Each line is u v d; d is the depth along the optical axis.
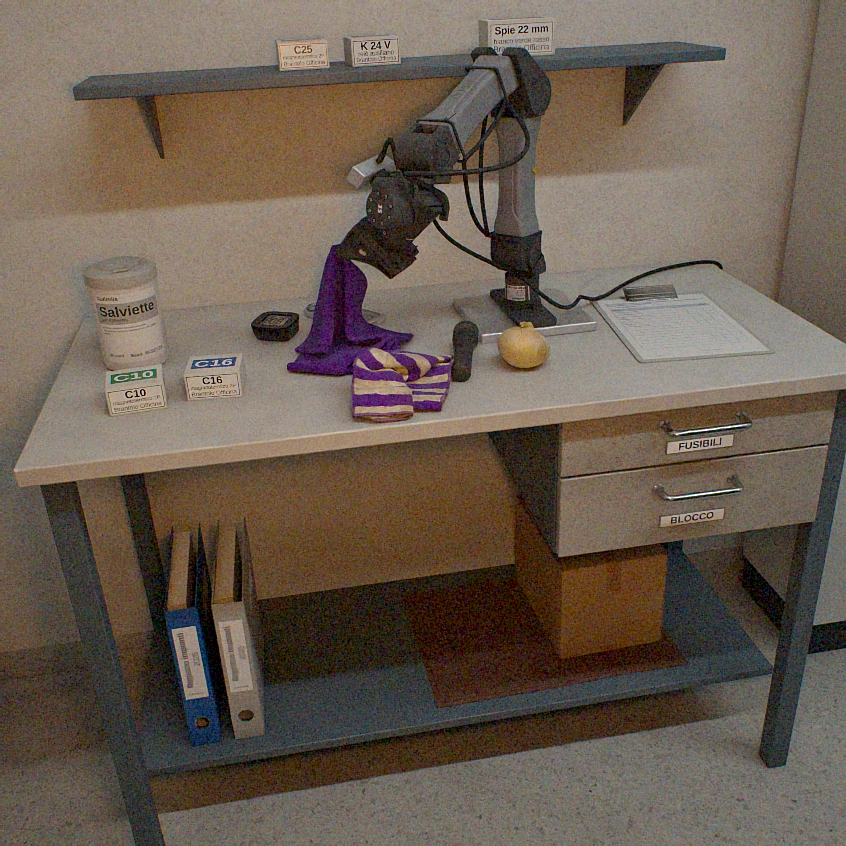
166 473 1.957
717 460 1.450
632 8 1.710
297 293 1.835
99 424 1.339
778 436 1.450
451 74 1.512
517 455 1.661
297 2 1.604
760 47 1.785
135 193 1.695
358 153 1.736
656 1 1.712
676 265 1.902
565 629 1.826
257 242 1.776
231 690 1.653
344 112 1.699
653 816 1.727
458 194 1.805
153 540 1.933
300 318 1.721
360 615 2.021
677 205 1.898
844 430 1.481
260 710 1.685
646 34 1.735
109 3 1.553
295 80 1.473
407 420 1.309
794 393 1.395
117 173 1.675
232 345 1.608
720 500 1.485
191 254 1.763
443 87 1.711
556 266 1.909
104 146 1.650
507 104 1.402
